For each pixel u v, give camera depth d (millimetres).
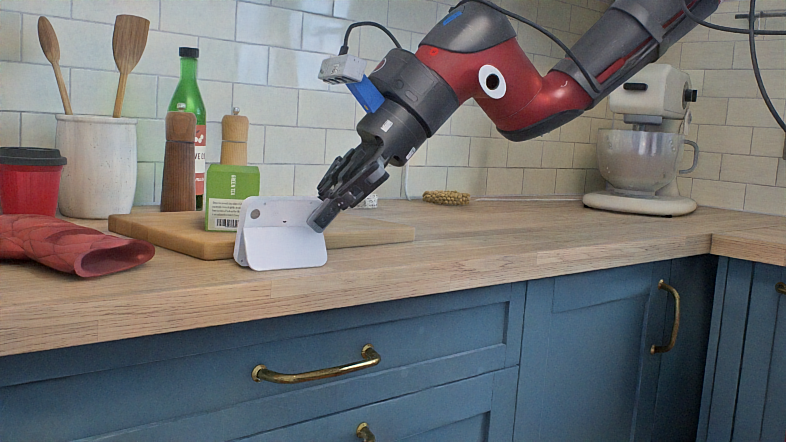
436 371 1067
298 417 910
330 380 946
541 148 2113
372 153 894
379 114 906
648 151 1743
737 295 1513
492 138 1966
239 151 1357
